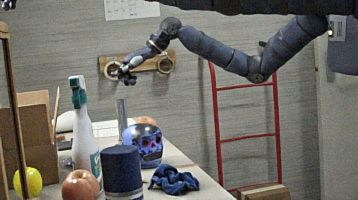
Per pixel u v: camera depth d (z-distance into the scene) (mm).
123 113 1533
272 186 2703
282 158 3023
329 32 1224
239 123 2935
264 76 1580
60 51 2662
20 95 1491
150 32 2759
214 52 1560
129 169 647
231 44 2871
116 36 2720
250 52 2902
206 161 2915
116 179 645
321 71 2594
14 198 956
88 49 2694
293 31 1448
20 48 2613
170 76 2811
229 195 1027
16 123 998
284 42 1476
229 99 2905
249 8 992
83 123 1082
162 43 1532
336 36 1164
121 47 2733
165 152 1453
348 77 2647
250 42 2895
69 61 2678
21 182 1024
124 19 2719
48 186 1203
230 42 2868
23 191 1027
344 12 955
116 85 2749
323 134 2637
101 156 655
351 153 2703
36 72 2646
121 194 648
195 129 2878
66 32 2658
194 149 2890
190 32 1538
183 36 1535
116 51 2729
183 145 2873
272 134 2778
